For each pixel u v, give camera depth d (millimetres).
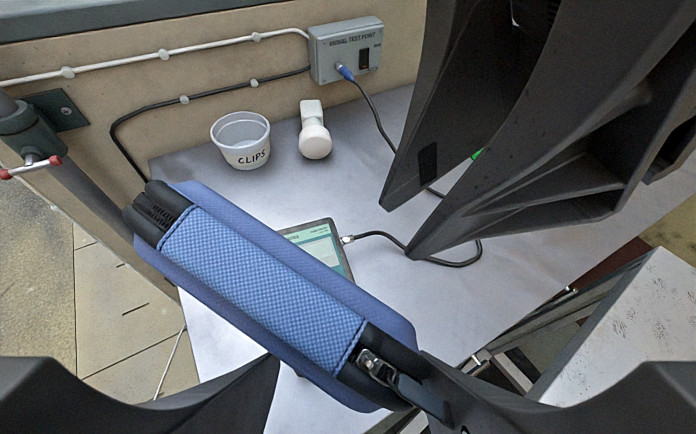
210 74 491
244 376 96
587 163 97
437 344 371
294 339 97
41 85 396
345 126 620
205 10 425
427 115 114
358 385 95
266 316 99
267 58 519
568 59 59
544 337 1137
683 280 442
